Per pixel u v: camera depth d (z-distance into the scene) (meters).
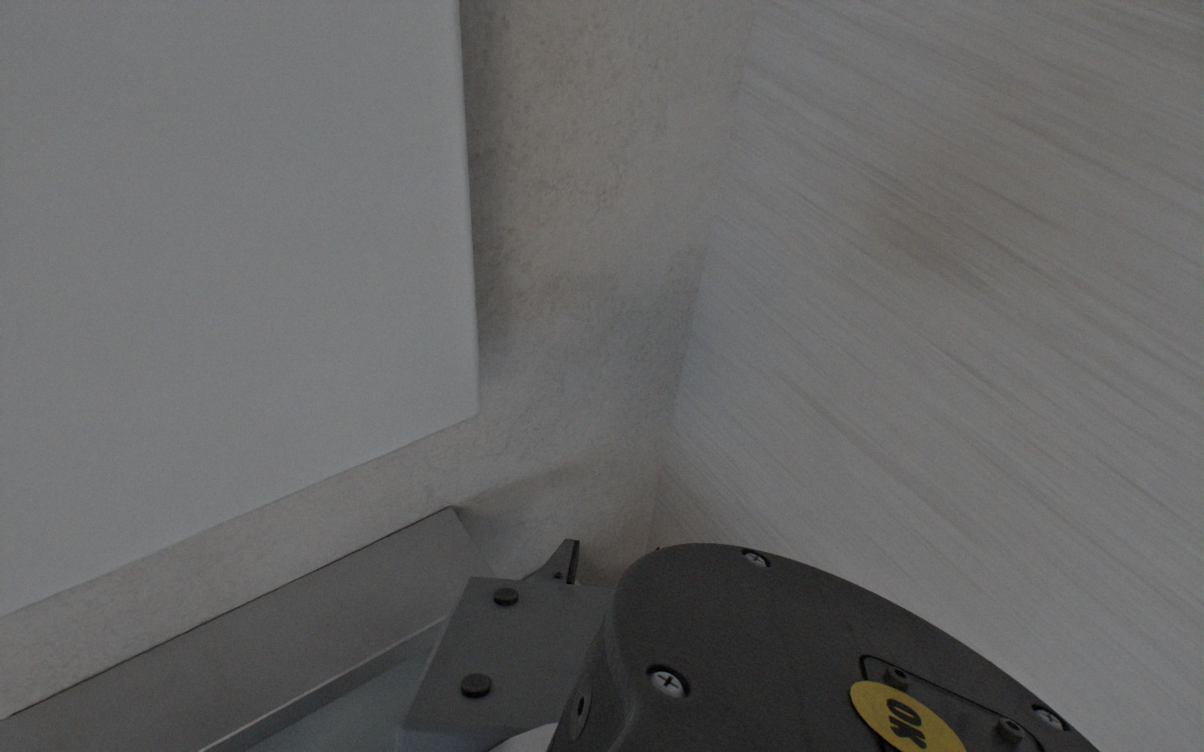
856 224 0.462
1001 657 0.491
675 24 0.438
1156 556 0.381
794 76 0.461
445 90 0.303
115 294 0.277
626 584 0.079
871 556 0.561
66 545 0.332
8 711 0.468
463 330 0.392
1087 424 0.386
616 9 0.409
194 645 0.509
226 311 0.307
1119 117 0.325
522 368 0.551
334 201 0.304
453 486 0.592
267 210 0.291
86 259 0.264
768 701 0.068
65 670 0.475
